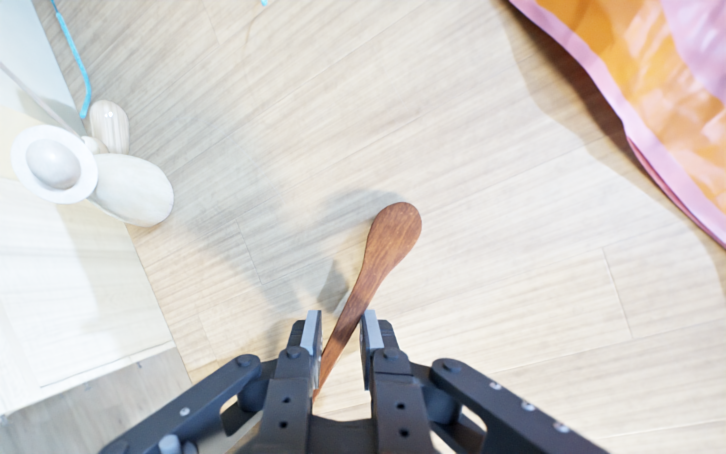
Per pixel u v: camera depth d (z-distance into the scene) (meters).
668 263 0.116
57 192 0.128
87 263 0.713
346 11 0.135
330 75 0.141
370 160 0.142
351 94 0.140
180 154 0.172
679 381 0.121
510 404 0.079
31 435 1.777
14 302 0.546
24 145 0.120
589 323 0.127
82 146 0.128
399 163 0.139
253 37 0.149
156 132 0.175
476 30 0.122
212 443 0.097
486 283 0.136
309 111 0.147
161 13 0.162
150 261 0.192
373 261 0.134
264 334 0.176
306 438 0.071
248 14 0.148
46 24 0.185
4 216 0.581
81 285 0.679
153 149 0.177
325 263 0.157
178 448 0.080
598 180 0.118
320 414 0.173
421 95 0.132
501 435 0.076
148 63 0.169
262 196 0.162
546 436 0.070
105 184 0.140
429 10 0.126
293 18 0.142
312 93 0.145
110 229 0.816
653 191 0.114
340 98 0.142
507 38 0.120
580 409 0.133
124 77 0.175
